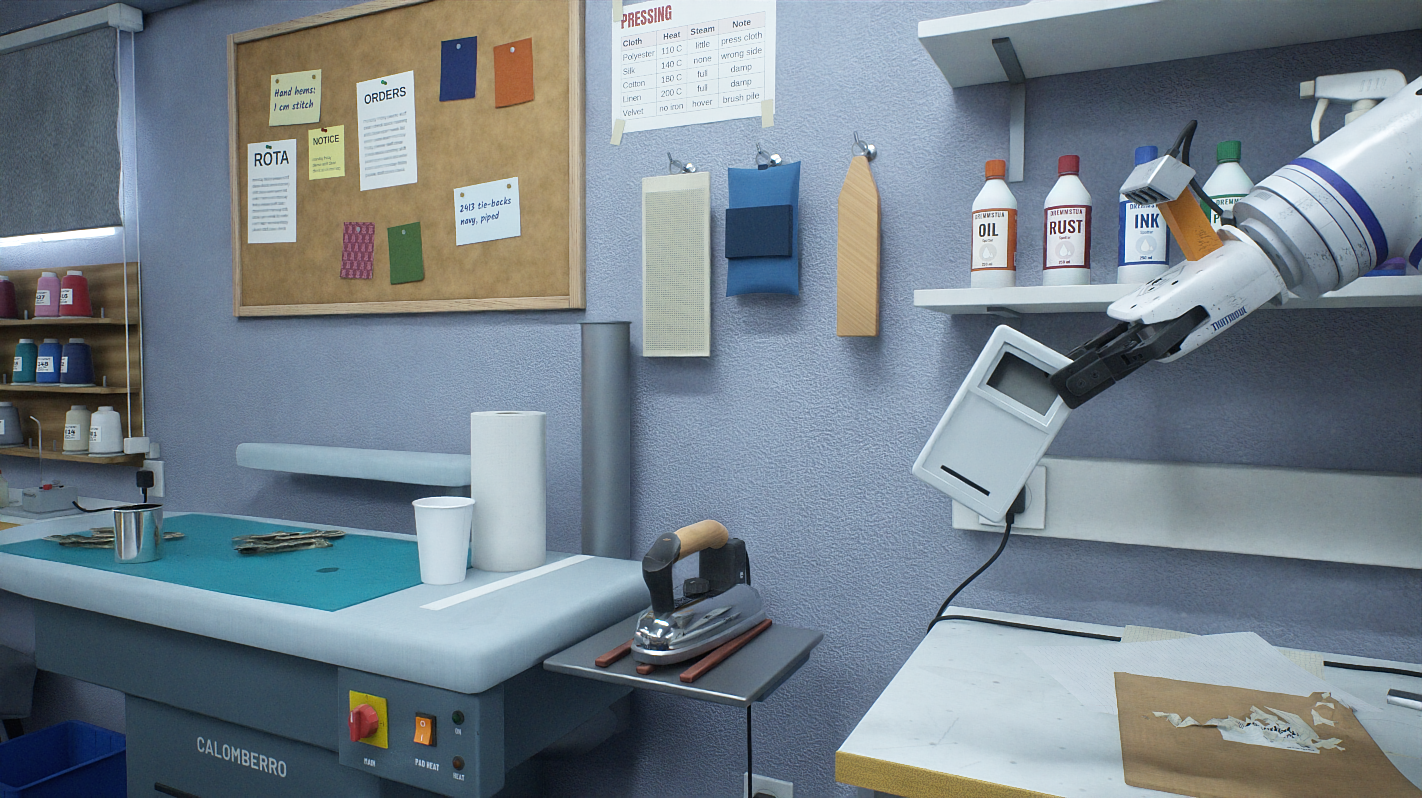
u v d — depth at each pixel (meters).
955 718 0.882
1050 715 0.890
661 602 1.019
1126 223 1.038
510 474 1.297
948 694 0.945
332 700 1.154
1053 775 0.762
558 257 1.554
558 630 1.102
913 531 1.314
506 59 1.585
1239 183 0.993
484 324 1.650
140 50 2.059
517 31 1.572
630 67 1.490
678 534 1.057
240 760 1.302
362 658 1.043
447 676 0.986
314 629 1.077
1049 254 1.087
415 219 1.695
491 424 1.293
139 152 2.077
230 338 1.964
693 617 1.033
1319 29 1.030
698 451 1.465
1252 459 1.121
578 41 1.509
